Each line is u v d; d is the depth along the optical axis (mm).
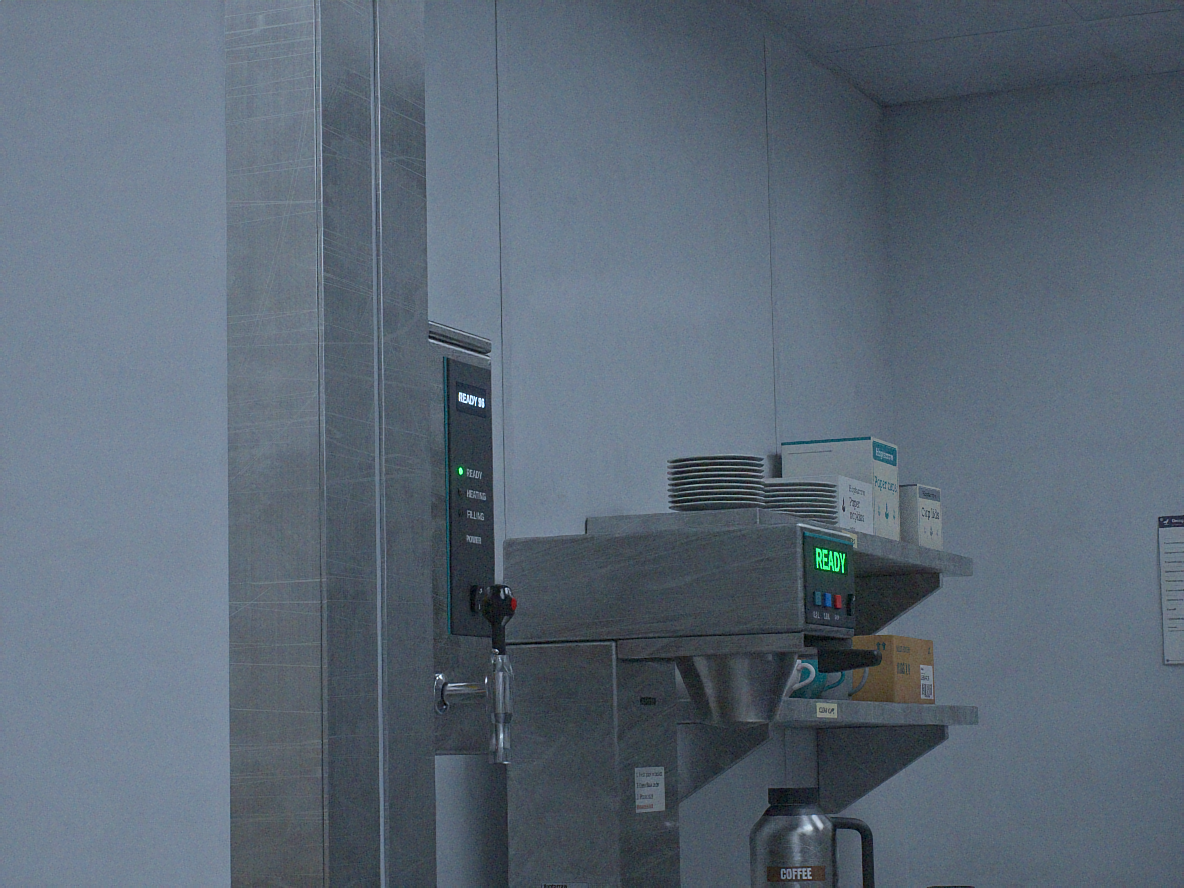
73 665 1496
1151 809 5549
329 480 1448
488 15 4022
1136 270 5666
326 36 1477
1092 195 5717
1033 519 5698
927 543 5172
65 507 1507
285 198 1469
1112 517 5636
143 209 1507
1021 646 5682
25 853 1496
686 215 4742
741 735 4219
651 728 3821
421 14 1588
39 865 1492
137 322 1501
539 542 3774
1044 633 5666
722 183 4925
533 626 3766
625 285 4457
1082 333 5697
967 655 5724
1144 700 5575
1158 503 5603
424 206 1576
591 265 4328
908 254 5857
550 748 3739
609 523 4219
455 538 3292
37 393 1521
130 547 1489
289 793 1434
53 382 1518
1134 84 5704
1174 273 5636
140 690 1478
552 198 4200
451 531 3285
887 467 5074
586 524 4242
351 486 1470
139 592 1484
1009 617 5698
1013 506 5717
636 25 4578
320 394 1450
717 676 3701
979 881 5668
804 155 5381
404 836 1502
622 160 4480
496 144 4019
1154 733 5561
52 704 1498
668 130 4687
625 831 3709
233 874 1442
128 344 1502
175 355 1490
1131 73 5663
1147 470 5618
